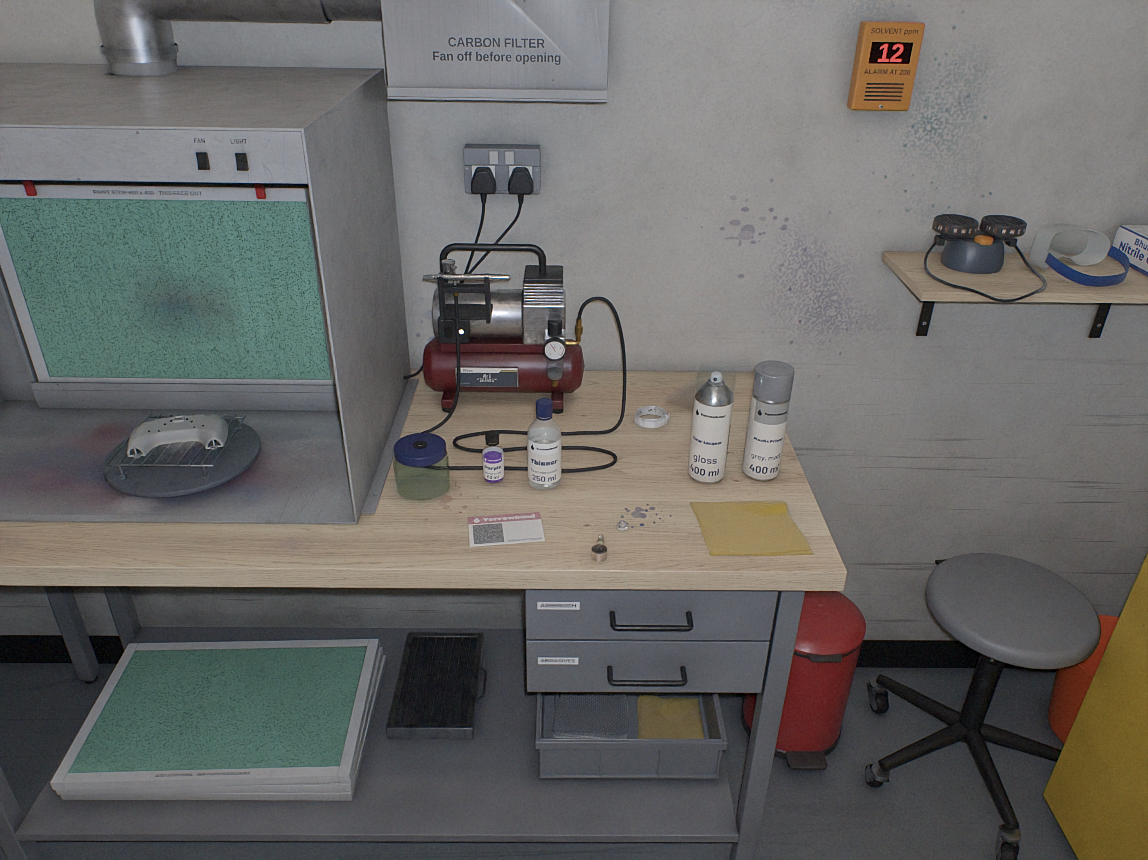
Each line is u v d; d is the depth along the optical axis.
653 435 1.686
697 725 1.977
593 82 1.421
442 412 1.753
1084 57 1.620
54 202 1.539
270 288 1.623
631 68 1.623
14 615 2.281
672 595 1.438
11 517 1.415
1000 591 1.880
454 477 1.546
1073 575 2.243
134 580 1.330
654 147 1.696
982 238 1.669
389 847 1.907
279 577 1.329
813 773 2.092
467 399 1.803
